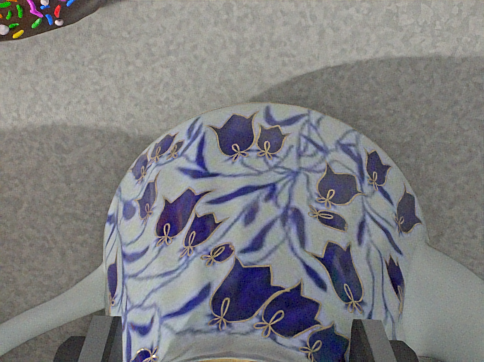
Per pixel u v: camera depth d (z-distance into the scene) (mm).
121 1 292
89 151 317
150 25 295
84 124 313
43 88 308
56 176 323
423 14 285
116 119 311
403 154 306
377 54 292
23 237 336
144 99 306
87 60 302
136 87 305
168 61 299
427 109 298
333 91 299
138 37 297
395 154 307
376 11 285
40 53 303
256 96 302
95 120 312
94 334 186
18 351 360
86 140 315
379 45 290
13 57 304
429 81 294
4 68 306
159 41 297
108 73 303
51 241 335
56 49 301
